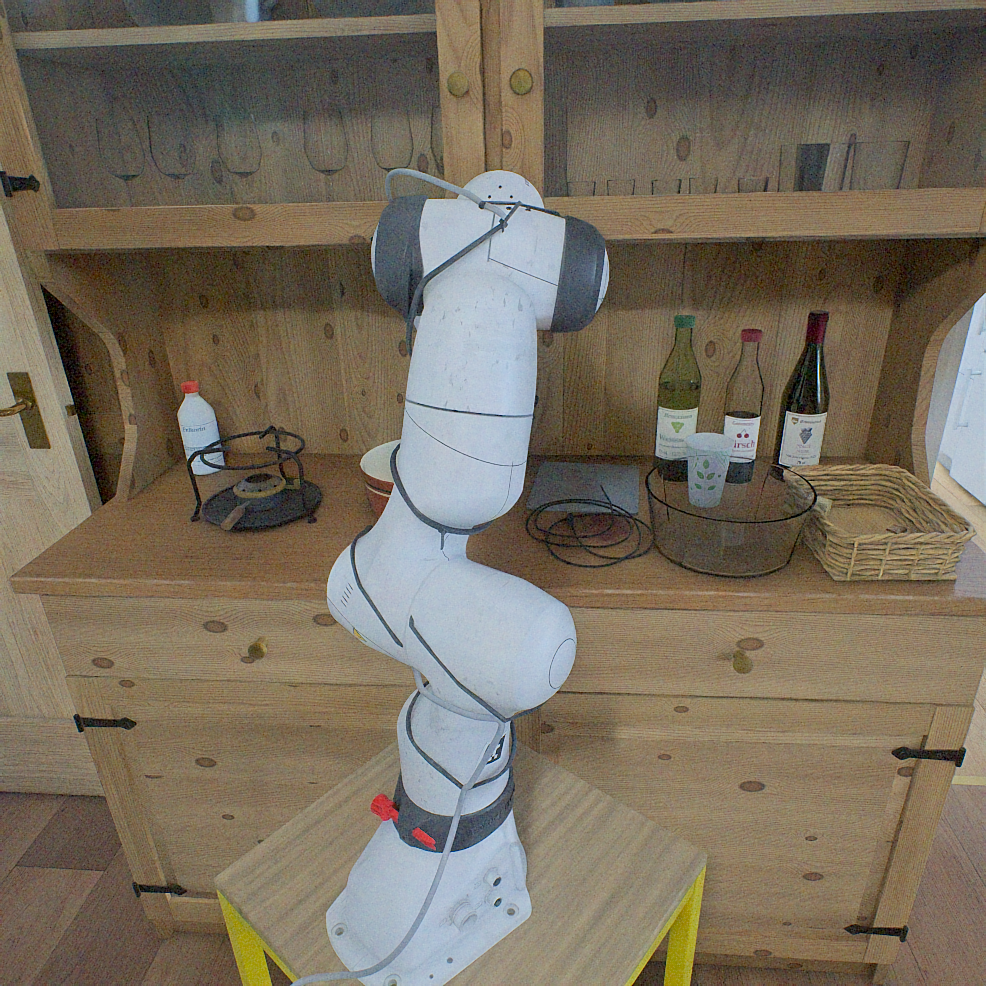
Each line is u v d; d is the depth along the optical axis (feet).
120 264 4.197
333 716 3.815
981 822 5.477
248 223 3.373
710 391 4.525
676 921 2.792
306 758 3.932
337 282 4.425
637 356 4.469
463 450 1.899
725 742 3.656
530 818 2.834
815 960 4.479
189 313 4.580
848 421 4.535
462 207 2.090
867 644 3.339
